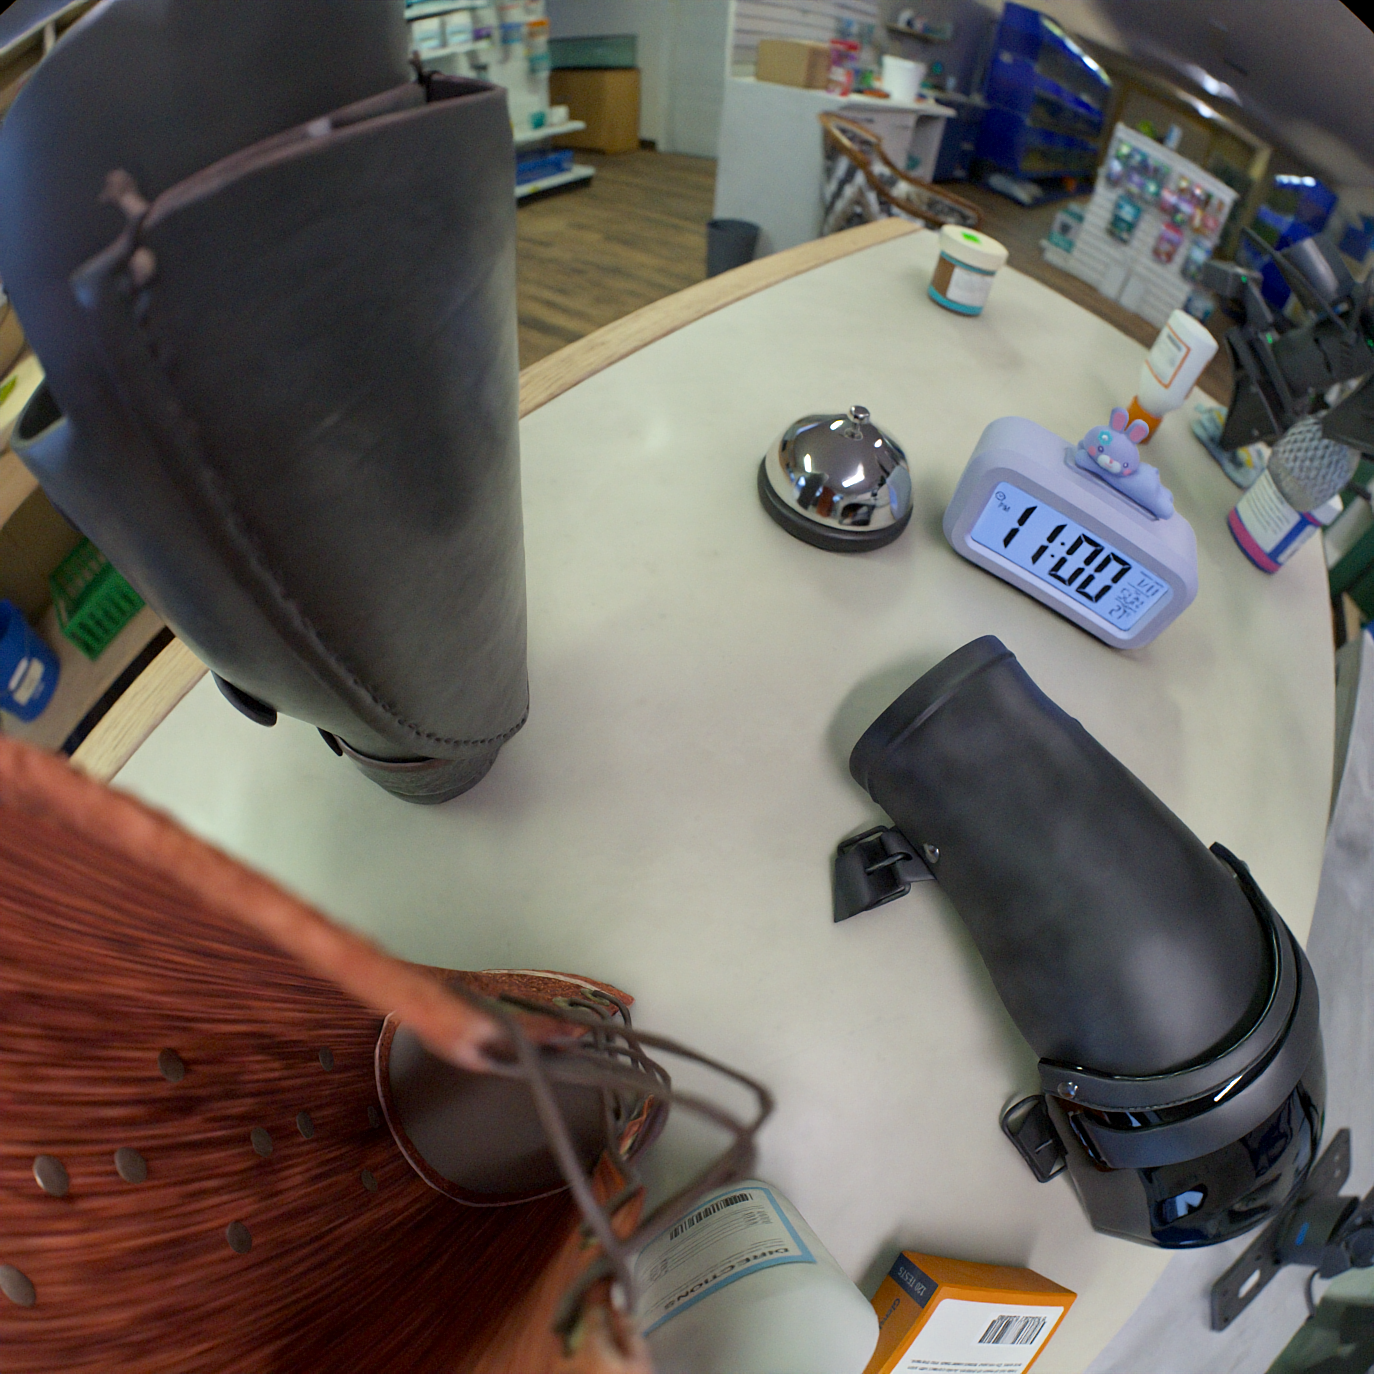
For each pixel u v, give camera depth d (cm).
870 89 143.6
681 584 29.1
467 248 8.0
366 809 23.7
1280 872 23.0
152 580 9.3
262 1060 12.3
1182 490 36.5
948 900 22.9
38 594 107.3
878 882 22.6
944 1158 18.1
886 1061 20.1
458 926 21.9
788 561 30.0
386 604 12.5
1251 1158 10.7
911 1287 13.9
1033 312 47.8
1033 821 18.6
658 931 22.2
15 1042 5.1
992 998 21.1
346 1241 10.7
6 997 5.3
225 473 7.6
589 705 26.2
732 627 28.1
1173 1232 12.0
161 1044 9.1
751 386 36.6
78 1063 6.4
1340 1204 11.9
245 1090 11.0
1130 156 178.2
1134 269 237.9
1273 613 31.7
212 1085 9.9
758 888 23.0
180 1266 5.4
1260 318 27.6
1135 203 200.1
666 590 28.9
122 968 8.5
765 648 27.7
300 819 23.3
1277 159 267.1
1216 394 228.2
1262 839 23.9
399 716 15.9
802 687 26.9
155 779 23.5
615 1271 5.0
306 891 22.0
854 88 140.8
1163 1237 12.3
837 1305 8.7
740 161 172.7
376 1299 9.1
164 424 6.1
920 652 28.0
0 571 91.4
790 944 22.1
